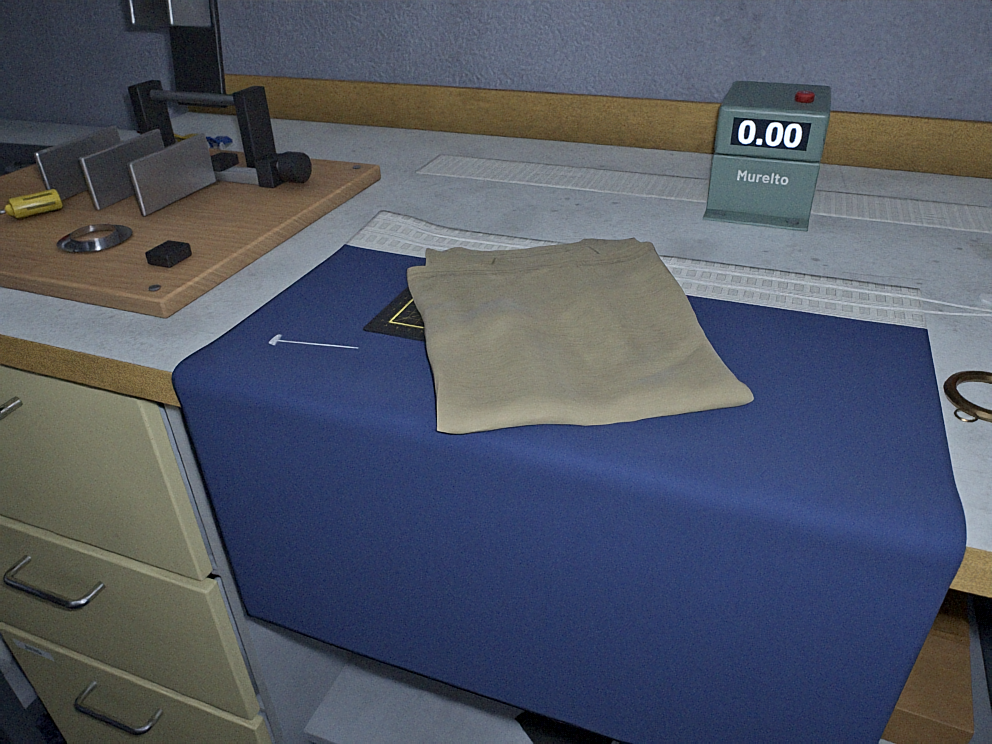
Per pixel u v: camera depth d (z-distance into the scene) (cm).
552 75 97.1
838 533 39.3
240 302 62.1
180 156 77.0
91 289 61.3
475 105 100.5
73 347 56.6
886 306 58.5
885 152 85.6
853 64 84.3
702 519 42.2
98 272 63.6
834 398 48.4
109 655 89.2
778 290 61.3
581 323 55.3
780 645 45.2
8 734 112.6
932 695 75.3
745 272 64.2
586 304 57.0
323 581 59.5
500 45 97.5
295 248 71.3
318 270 66.6
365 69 106.1
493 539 49.6
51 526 77.2
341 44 105.4
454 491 48.6
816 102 71.3
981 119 82.5
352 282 64.5
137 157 79.5
